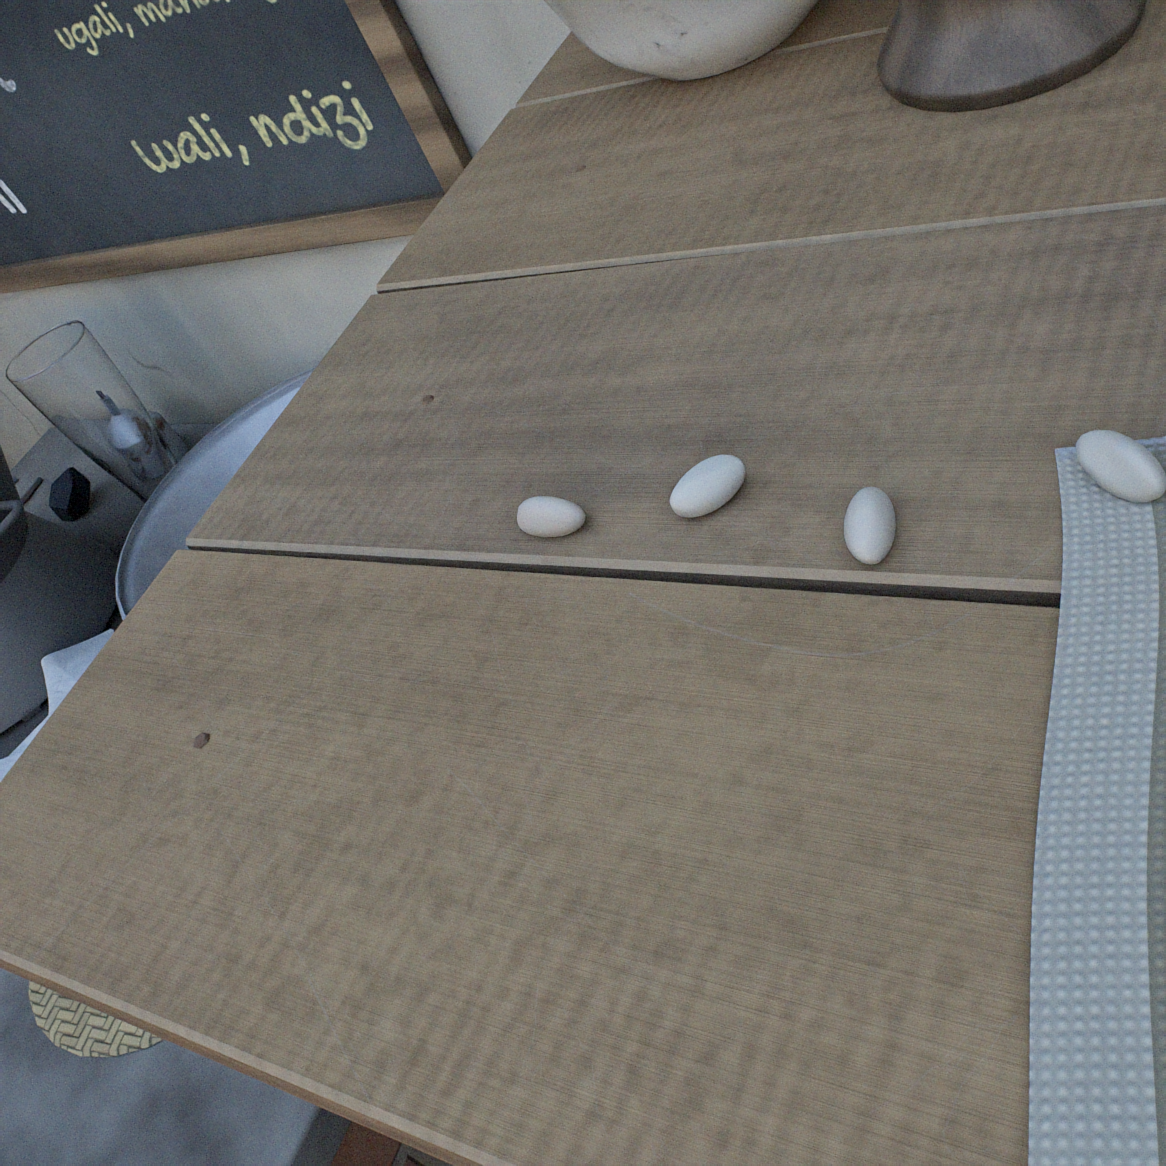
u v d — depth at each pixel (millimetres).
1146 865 214
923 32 422
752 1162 208
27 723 1072
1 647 1050
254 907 297
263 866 305
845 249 392
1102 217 349
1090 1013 201
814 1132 207
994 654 260
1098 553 265
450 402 427
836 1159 203
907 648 271
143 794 344
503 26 782
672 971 239
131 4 887
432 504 387
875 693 266
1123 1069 193
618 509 346
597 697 299
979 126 412
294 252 1050
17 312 1328
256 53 875
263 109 917
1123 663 244
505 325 449
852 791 251
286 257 1060
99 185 1074
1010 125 404
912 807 243
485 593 345
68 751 374
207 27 875
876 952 225
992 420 309
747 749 269
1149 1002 198
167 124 974
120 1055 765
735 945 238
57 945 316
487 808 288
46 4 923
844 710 266
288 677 355
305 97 889
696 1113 218
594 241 466
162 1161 697
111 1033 775
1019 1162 192
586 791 280
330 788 315
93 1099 749
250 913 296
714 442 350
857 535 286
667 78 536
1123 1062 194
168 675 381
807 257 398
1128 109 383
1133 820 221
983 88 411
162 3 874
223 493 448
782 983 228
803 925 235
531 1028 243
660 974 240
